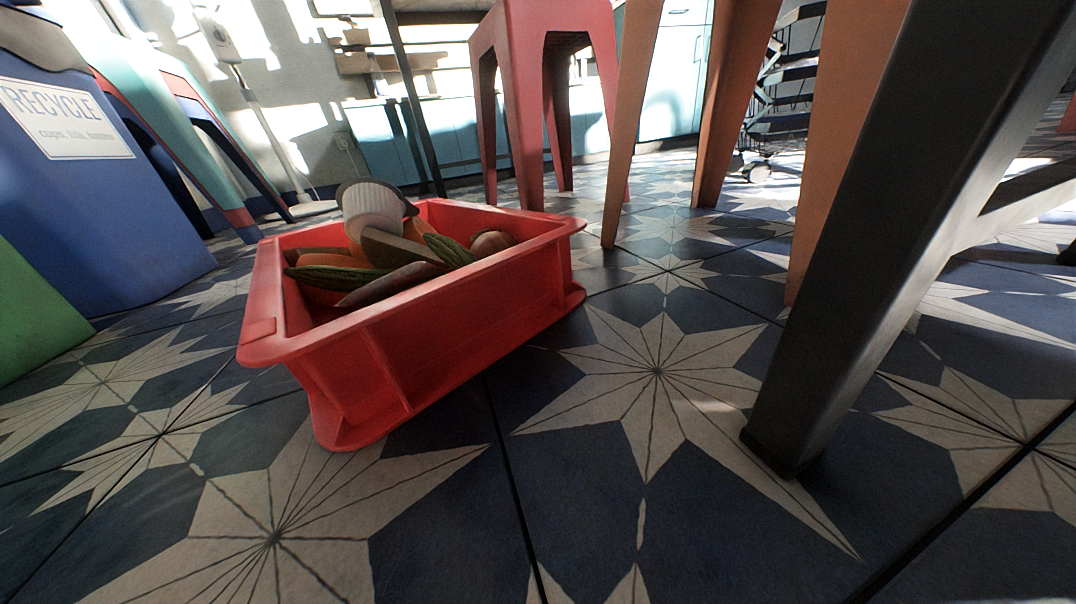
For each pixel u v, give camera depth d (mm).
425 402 249
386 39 1481
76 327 447
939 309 278
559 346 301
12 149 431
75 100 525
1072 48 72
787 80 663
